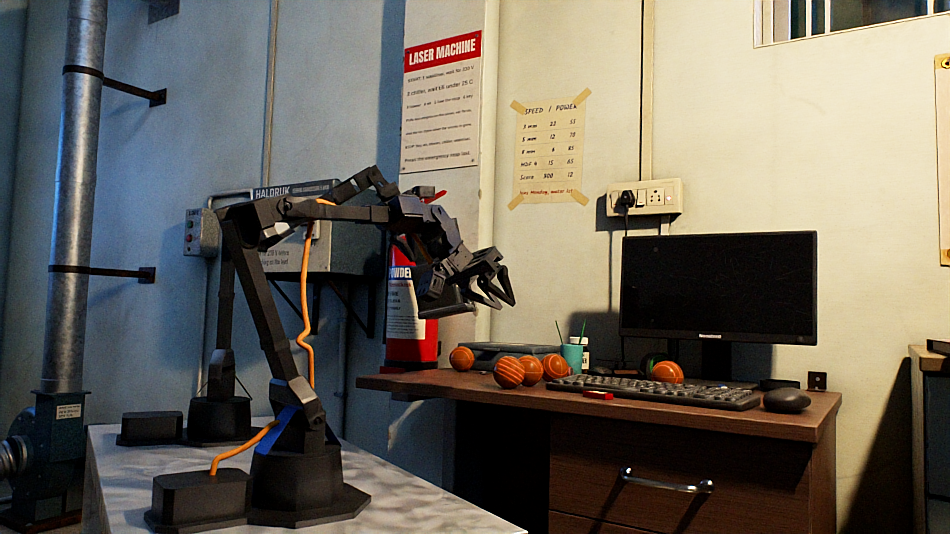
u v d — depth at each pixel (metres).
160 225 2.869
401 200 1.053
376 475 1.138
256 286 0.902
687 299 1.444
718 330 1.402
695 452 1.035
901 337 1.371
